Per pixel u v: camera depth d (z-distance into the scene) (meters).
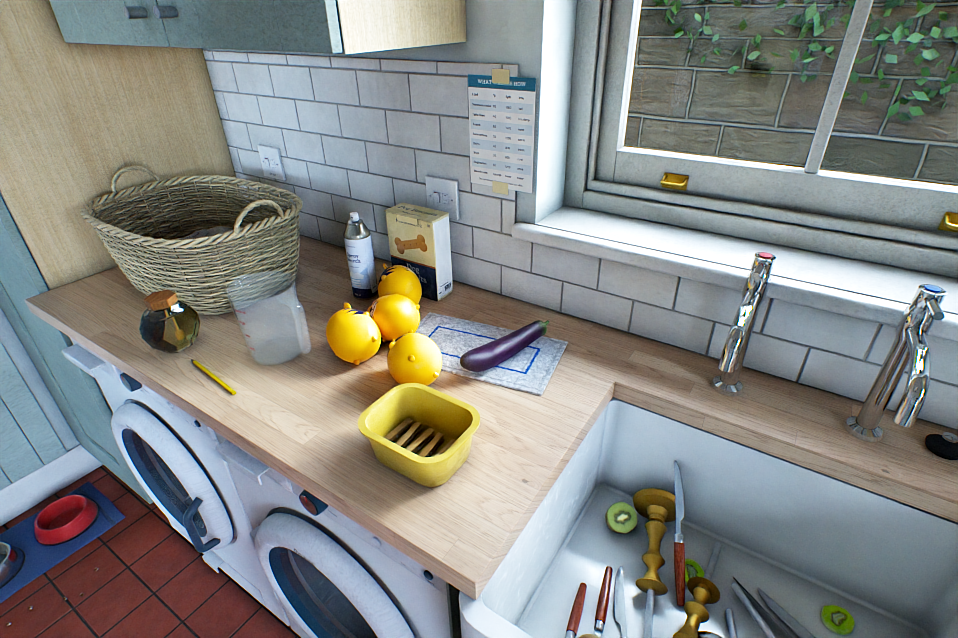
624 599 0.839
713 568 0.866
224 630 1.438
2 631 1.446
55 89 1.161
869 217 0.876
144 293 1.220
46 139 1.171
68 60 1.166
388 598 0.892
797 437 0.792
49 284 1.252
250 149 1.476
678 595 0.834
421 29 0.862
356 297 1.184
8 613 1.489
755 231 0.958
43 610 1.495
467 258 1.199
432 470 0.690
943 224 0.825
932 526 0.722
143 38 0.970
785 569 0.887
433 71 1.029
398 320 0.978
